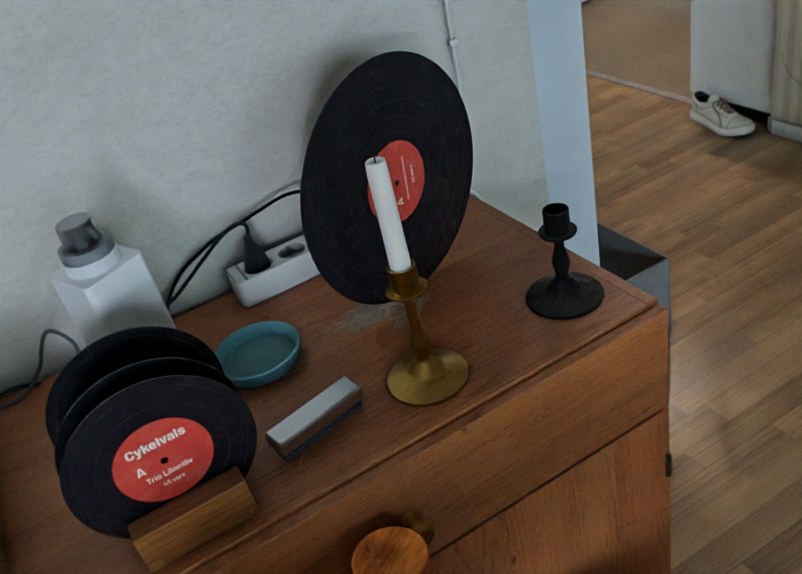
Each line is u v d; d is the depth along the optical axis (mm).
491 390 812
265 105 1017
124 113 935
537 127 1256
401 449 775
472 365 851
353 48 1044
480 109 1186
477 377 834
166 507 709
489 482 839
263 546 715
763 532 1434
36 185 920
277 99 1021
